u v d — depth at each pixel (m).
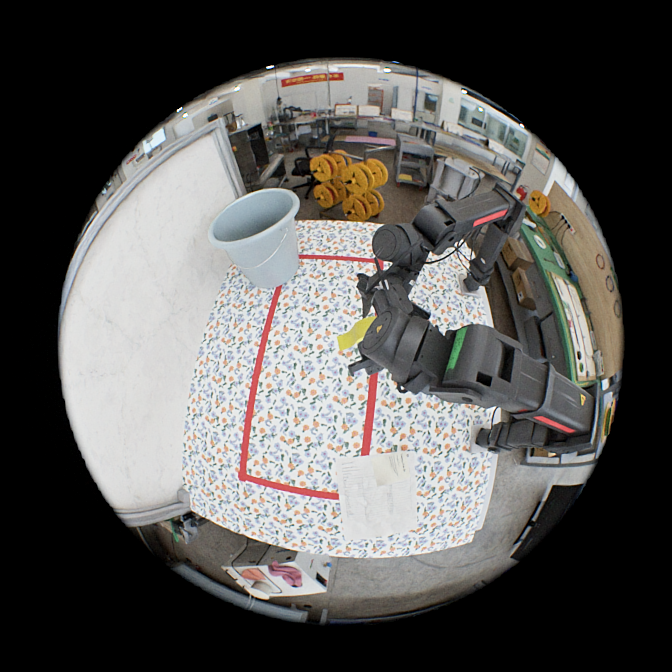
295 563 0.623
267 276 0.624
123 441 0.257
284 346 0.627
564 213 0.792
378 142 2.924
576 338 0.689
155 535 0.689
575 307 0.774
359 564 0.938
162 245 0.380
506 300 1.717
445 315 0.652
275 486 0.478
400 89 2.378
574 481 0.768
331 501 0.463
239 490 0.467
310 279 0.712
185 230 0.454
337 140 2.993
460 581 0.646
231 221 0.560
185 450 0.503
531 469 1.088
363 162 1.344
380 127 4.374
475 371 0.154
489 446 0.392
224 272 0.729
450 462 0.486
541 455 0.929
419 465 0.491
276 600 0.651
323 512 0.450
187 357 0.568
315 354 0.616
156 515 0.244
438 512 0.428
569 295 0.809
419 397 0.562
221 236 0.533
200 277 0.588
